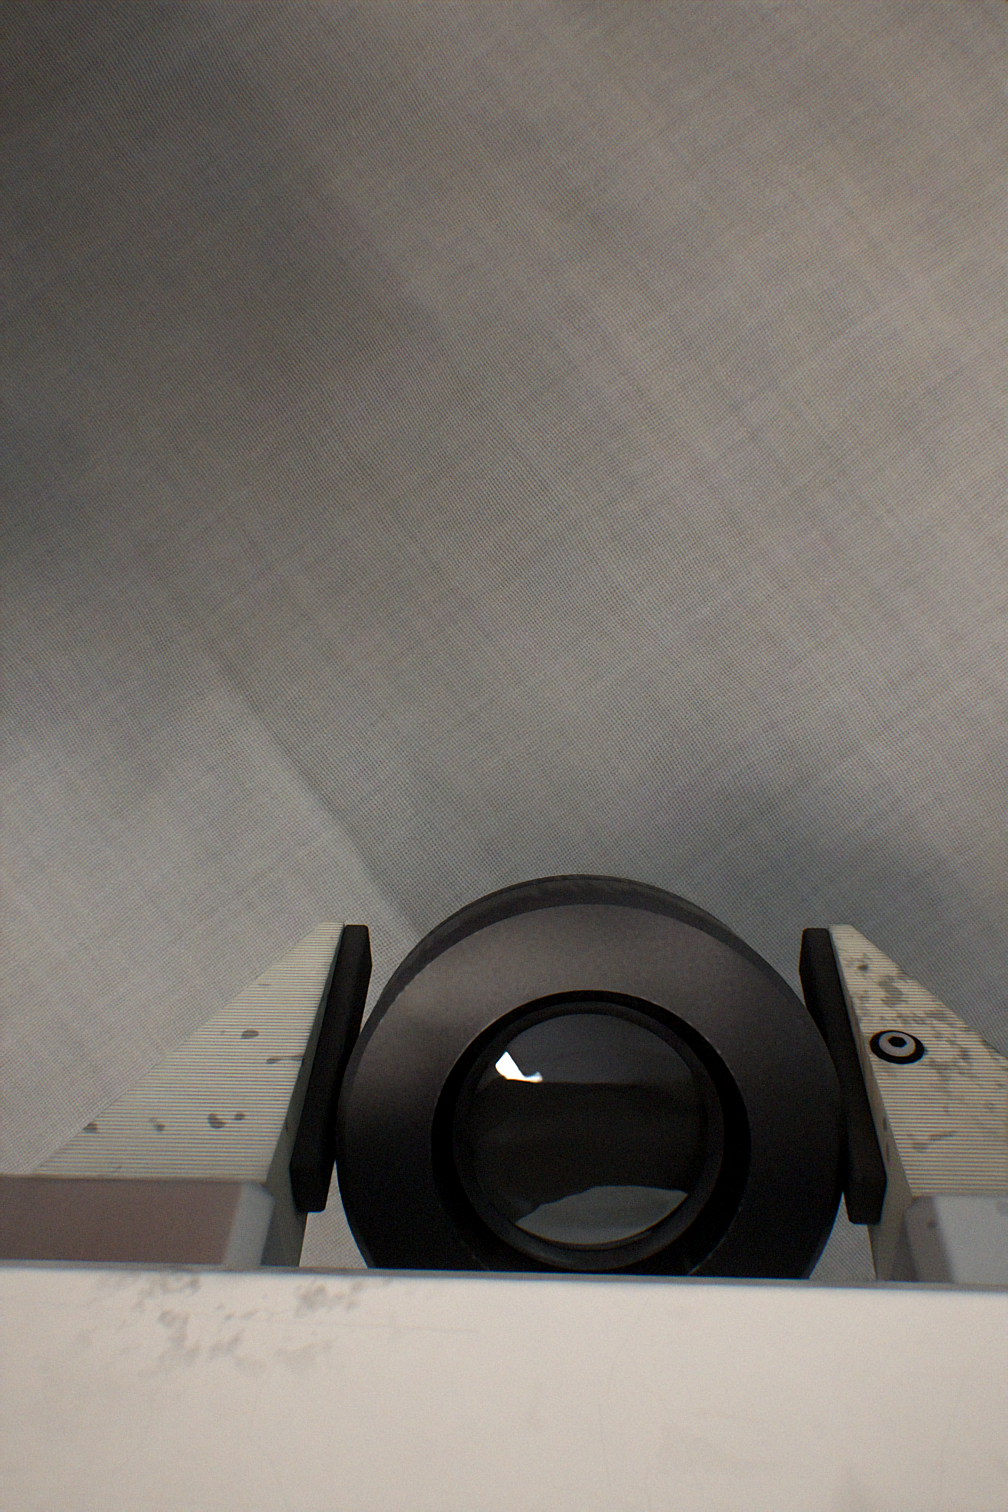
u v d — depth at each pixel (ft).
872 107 0.541
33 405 0.555
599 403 0.548
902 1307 0.181
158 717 0.557
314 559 0.553
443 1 0.546
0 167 0.554
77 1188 0.264
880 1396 0.171
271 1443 0.169
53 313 0.554
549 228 0.547
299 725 0.555
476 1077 0.304
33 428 0.556
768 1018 0.291
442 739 0.553
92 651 0.557
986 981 0.548
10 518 0.557
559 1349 0.178
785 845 0.549
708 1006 0.291
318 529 0.553
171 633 0.556
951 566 0.545
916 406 0.544
